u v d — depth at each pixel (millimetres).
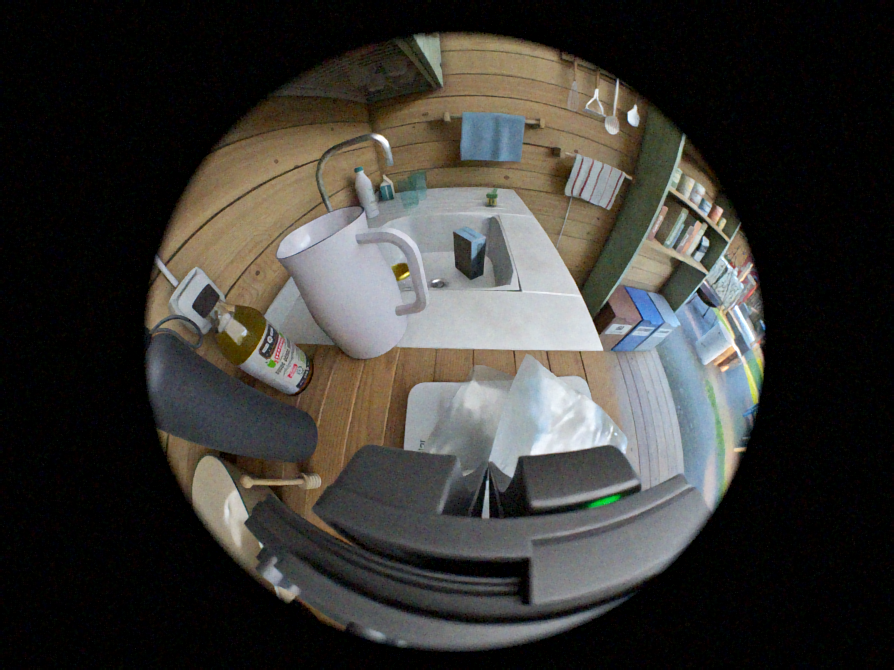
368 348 227
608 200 561
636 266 897
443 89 316
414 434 182
